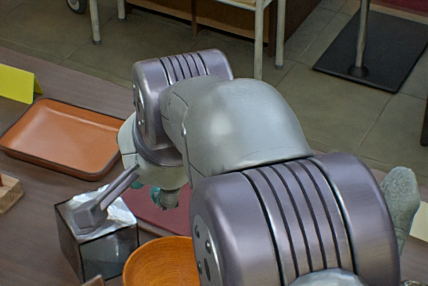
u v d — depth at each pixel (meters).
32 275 1.196
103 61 3.137
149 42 3.216
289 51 3.164
